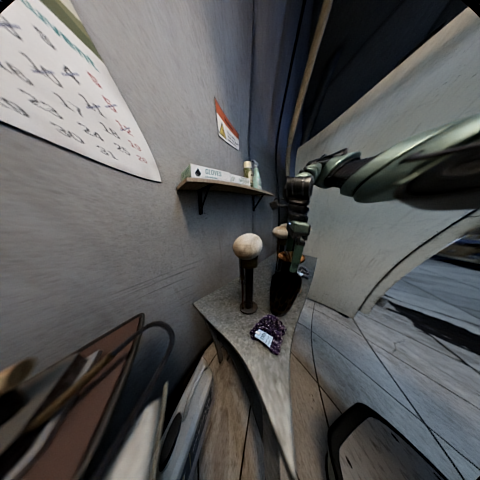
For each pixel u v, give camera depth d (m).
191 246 0.593
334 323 0.998
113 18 0.338
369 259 0.827
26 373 0.196
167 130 0.386
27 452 0.196
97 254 0.321
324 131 0.830
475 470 0.671
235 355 0.550
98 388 0.225
